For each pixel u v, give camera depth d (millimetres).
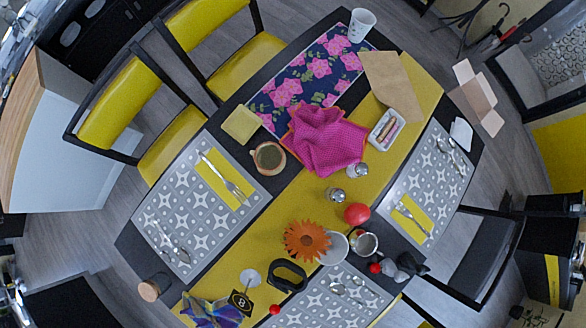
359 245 521
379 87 586
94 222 1177
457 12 1352
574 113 620
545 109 1050
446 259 1235
